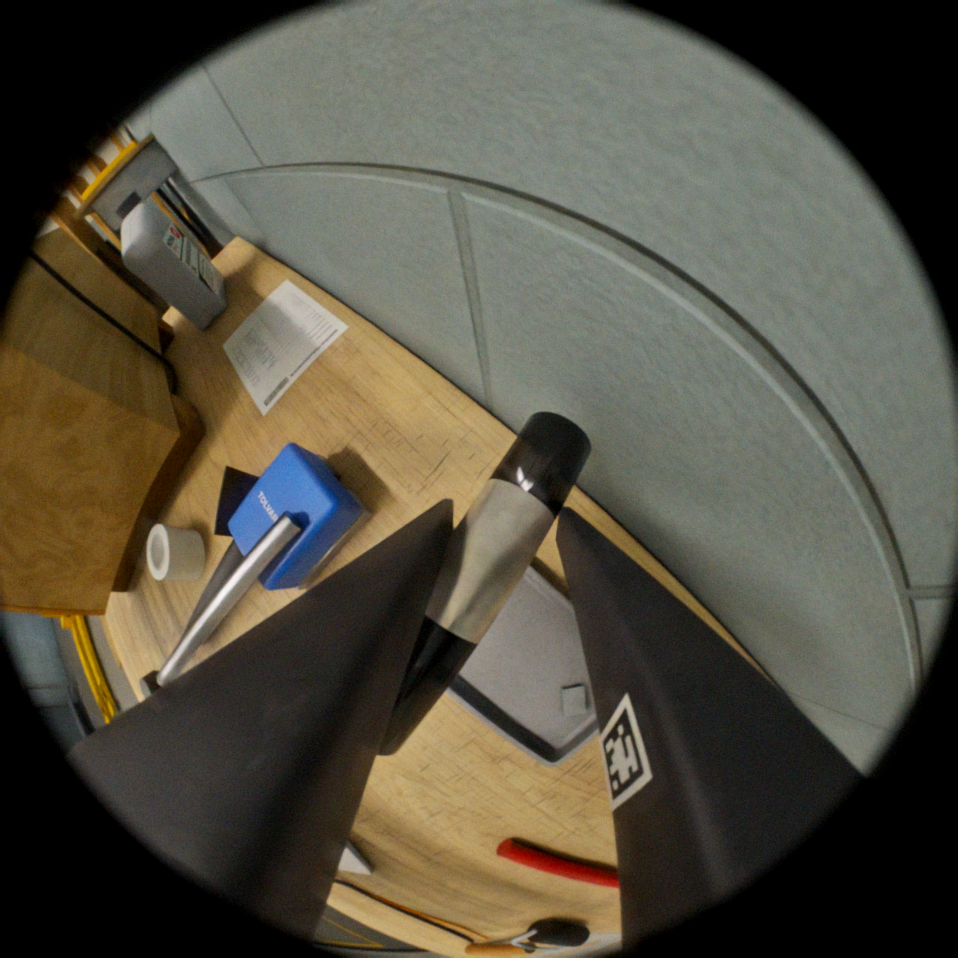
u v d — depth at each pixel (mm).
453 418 247
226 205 265
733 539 108
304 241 207
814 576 68
